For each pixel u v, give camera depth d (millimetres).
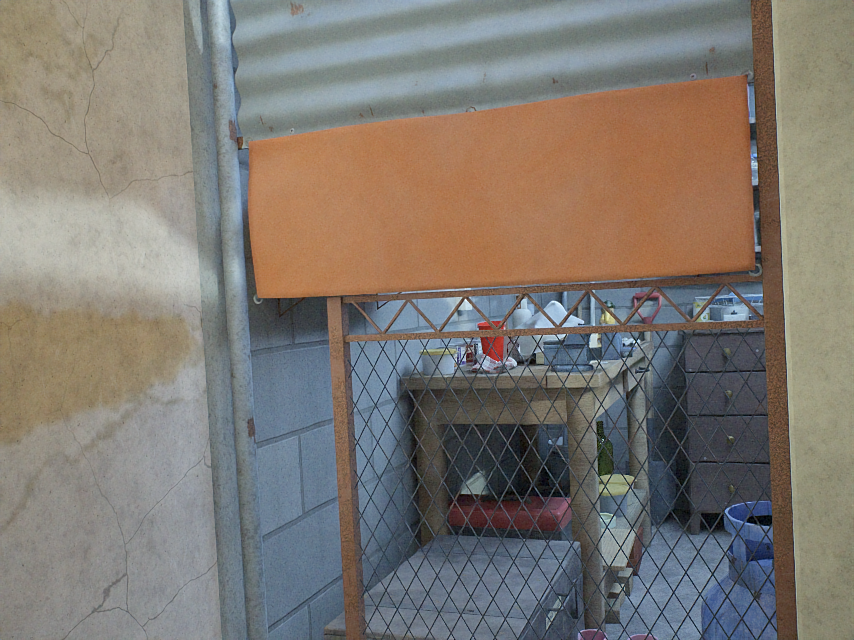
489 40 1476
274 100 1646
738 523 1581
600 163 1384
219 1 1655
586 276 1417
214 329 1698
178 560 1565
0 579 1198
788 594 1341
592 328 1437
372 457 2369
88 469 1364
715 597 1627
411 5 1523
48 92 1317
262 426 1848
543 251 1442
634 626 2747
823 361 1276
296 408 1988
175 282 1589
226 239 1668
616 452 4228
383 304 2415
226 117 1661
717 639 1579
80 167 1374
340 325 1595
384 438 2450
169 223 1579
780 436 1334
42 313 1288
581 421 2427
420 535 2679
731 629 1547
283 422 1931
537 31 1446
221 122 1660
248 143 1671
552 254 1437
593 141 1385
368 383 2363
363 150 1530
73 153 1361
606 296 4209
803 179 1274
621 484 3286
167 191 1577
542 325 2843
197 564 1617
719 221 1330
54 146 1324
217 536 1680
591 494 2426
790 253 1285
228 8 1674
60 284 1324
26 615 1238
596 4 1424
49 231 1307
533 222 1442
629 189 1374
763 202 1327
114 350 1430
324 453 2108
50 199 1312
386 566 2428
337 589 2143
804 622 1302
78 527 1339
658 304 4094
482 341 2834
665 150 1353
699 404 3656
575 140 1397
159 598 1512
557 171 1414
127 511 1444
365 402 2340
